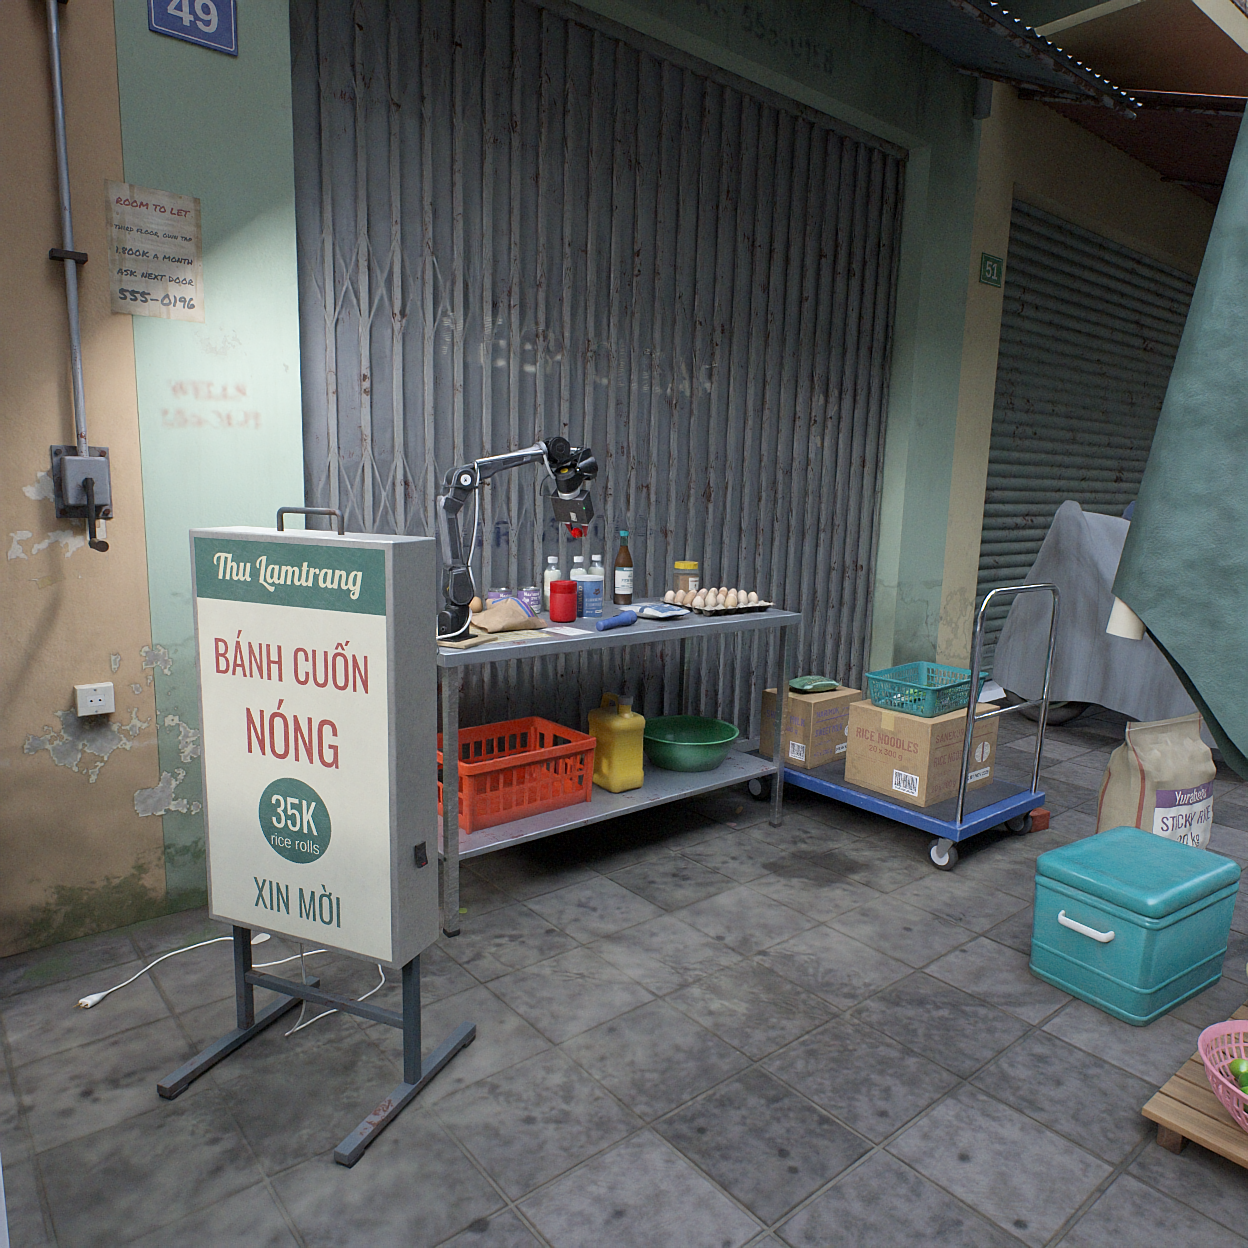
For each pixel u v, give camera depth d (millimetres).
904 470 4326
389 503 2824
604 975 2203
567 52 2978
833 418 4140
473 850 2380
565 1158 1610
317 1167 1573
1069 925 2124
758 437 3842
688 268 3461
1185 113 4121
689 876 2766
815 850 2984
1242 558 371
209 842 1783
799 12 3444
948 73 4085
